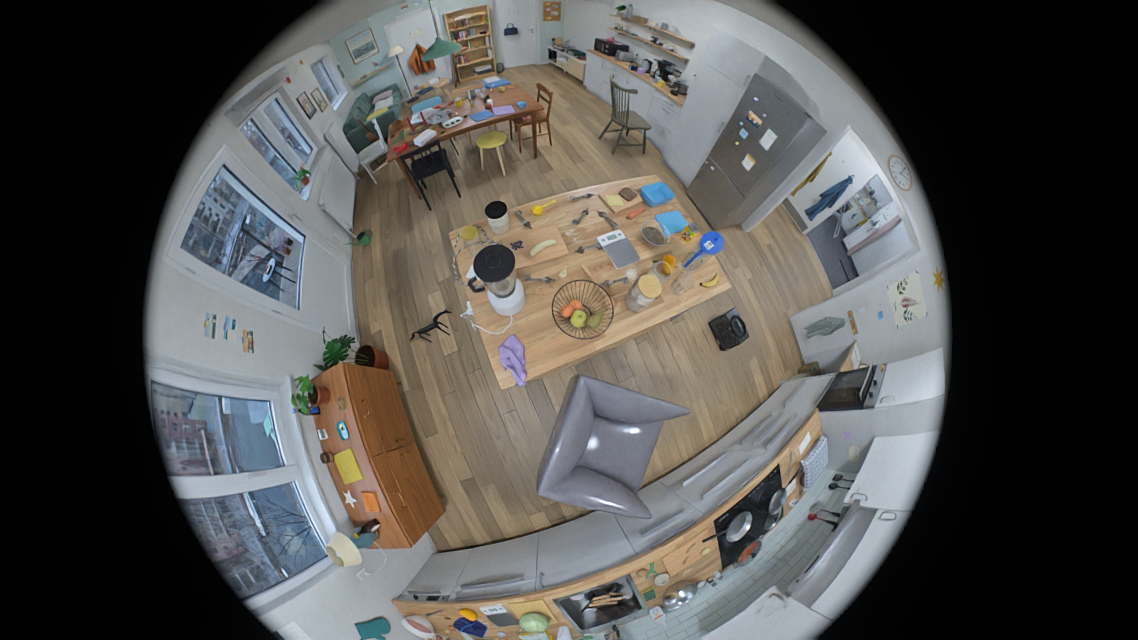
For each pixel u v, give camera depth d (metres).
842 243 2.518
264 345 0.857
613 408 1.285
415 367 2.000
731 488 1.076
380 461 1.172
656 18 1.063
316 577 0.454
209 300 0.397
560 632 0.715
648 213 1.302
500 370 1.109
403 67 2.336
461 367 2.005
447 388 1.967
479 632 0.738
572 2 1.585
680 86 1.634
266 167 0.748
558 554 1.231
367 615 0.501
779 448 1.078
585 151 2.559
